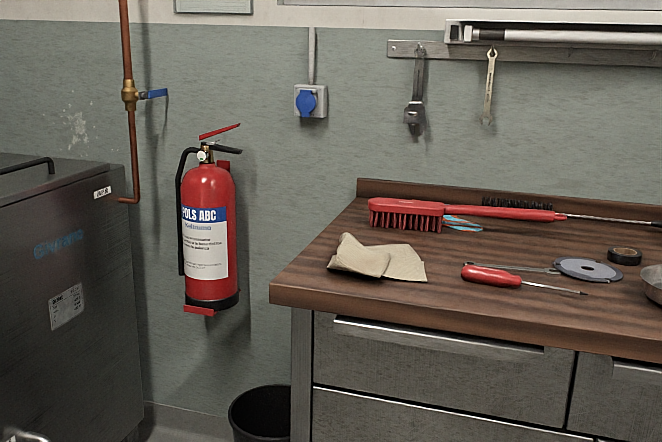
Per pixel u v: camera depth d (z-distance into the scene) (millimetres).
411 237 1330
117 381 1823
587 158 1466
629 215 1449
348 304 1047
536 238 1342
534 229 1402
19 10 1797
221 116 1708
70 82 1816
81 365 1653
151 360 2028
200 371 1982
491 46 1409
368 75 1560
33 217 1426
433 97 1529
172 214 1844
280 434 1876
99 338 1716
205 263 1661
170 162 1796
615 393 988
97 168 1627
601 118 1433
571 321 964
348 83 1580
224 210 1637
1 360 1380
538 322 961
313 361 1136
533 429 1047
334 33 1554
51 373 1543
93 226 1638
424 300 1026
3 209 1338
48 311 1508
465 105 1512
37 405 1507
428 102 1536
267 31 1602
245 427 1816
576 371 997
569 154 1475
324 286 1071
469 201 1548
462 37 1423
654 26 1307
